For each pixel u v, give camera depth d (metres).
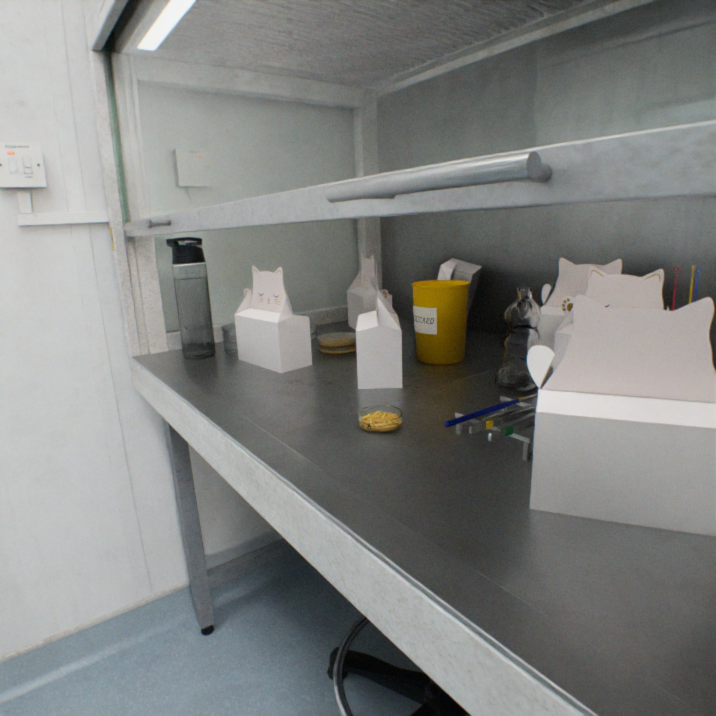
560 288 0.880
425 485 0.496
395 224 1.386
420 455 0.563
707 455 0.375
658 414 0.394
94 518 1.181
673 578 0.344
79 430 1.129
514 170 0.211
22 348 1.032
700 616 0.307
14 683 1.121
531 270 1.059
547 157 0.243
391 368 0.797
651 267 0.856
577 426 0.411
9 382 1.027
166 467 1.271
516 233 1.072
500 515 0.438
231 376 0.909
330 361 0.985
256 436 0.630
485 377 0.840
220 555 1.410
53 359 1.072
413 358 0.981
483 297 1.179
